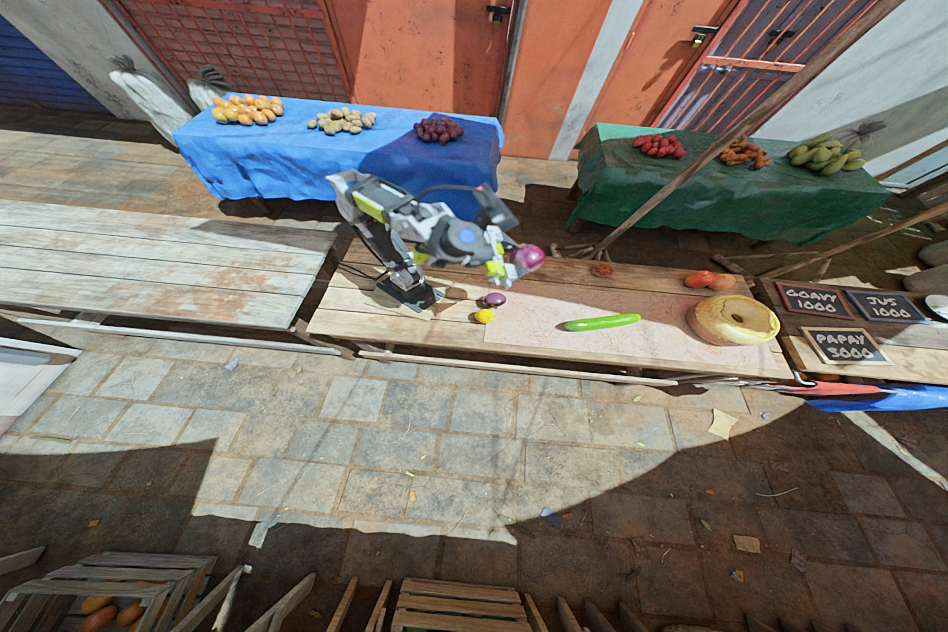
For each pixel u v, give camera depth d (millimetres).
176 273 852
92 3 1858
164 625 872
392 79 2161
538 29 1770
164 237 927
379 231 634
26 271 829
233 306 801
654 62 1906
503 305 882
